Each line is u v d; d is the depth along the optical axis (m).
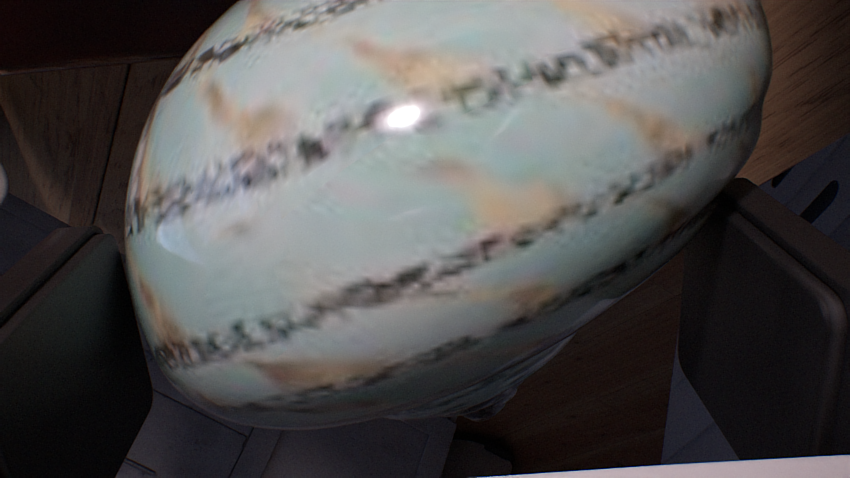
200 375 0.091
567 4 0.081
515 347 0.083
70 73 0.406
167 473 1.783
